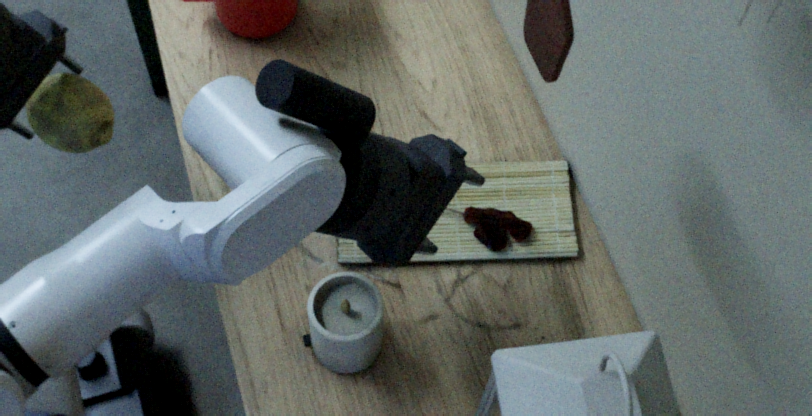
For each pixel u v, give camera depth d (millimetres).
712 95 677
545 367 640
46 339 568
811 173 582
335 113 649
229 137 630
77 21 2087
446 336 898
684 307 810
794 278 630
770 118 612
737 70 636
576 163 974
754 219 663
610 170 894
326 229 693
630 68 797
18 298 569
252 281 916
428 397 867
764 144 627
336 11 1094
